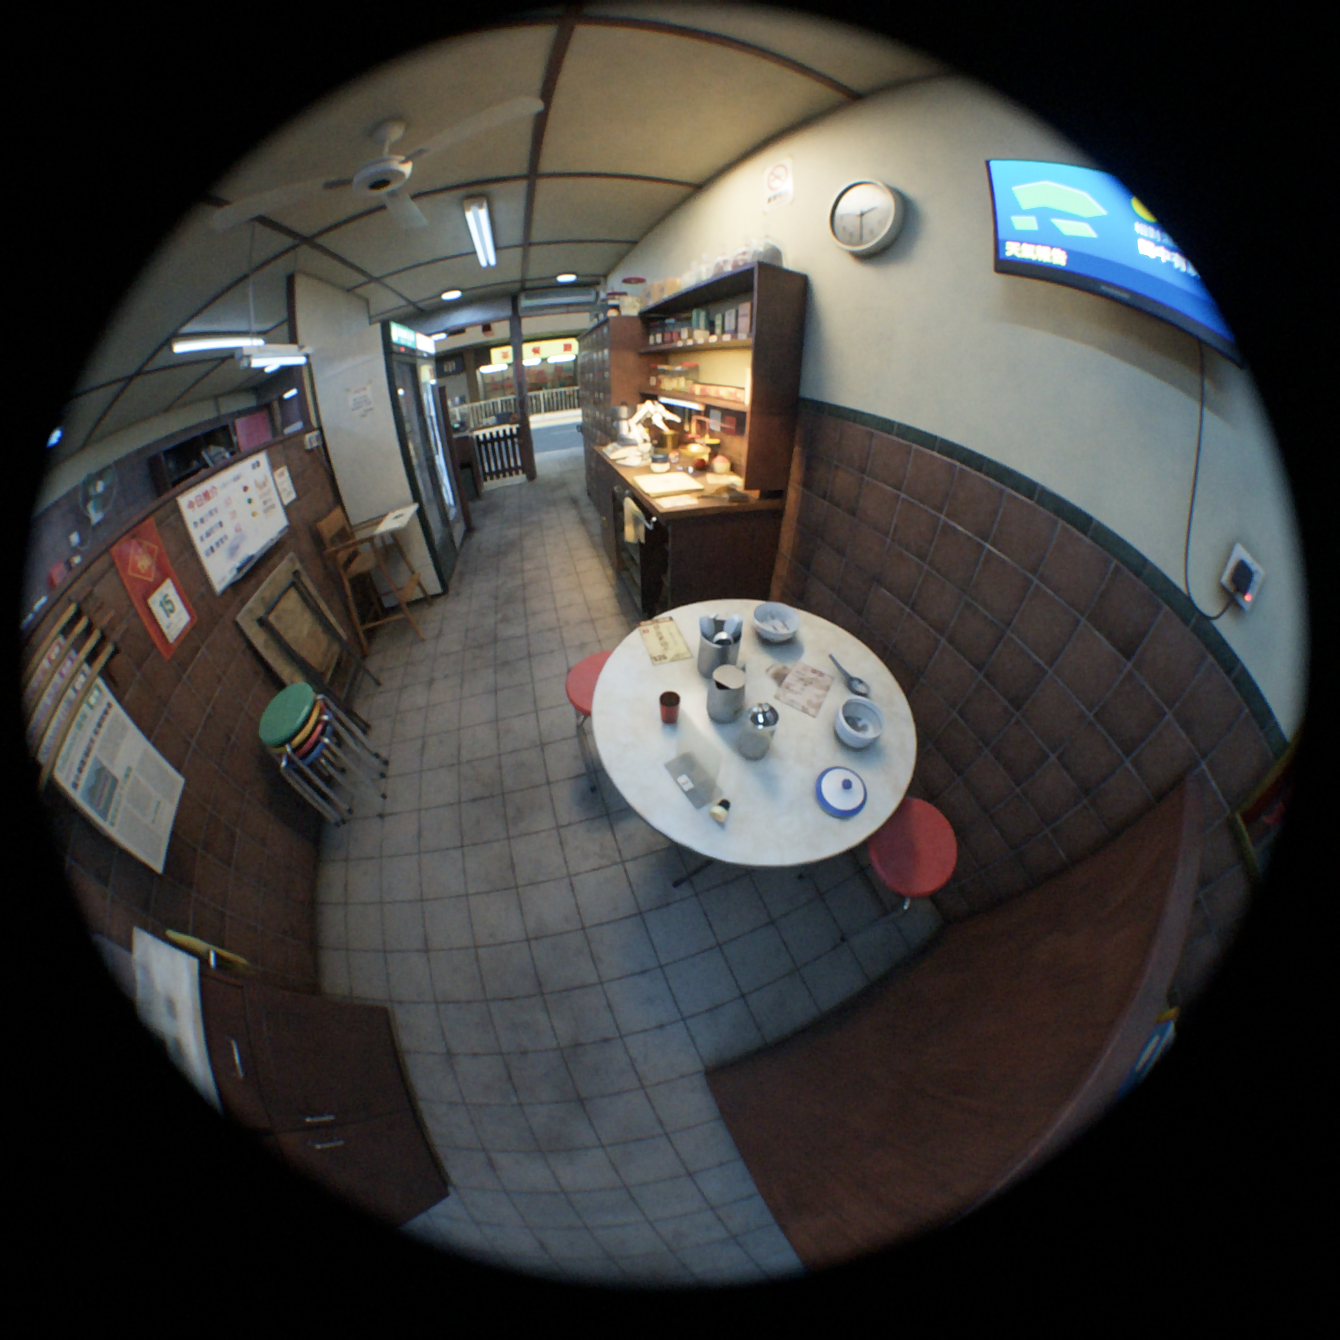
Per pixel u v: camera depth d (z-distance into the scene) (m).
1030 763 0.606
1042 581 0.536
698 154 0.623
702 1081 0.564
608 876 1.121
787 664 0.872
